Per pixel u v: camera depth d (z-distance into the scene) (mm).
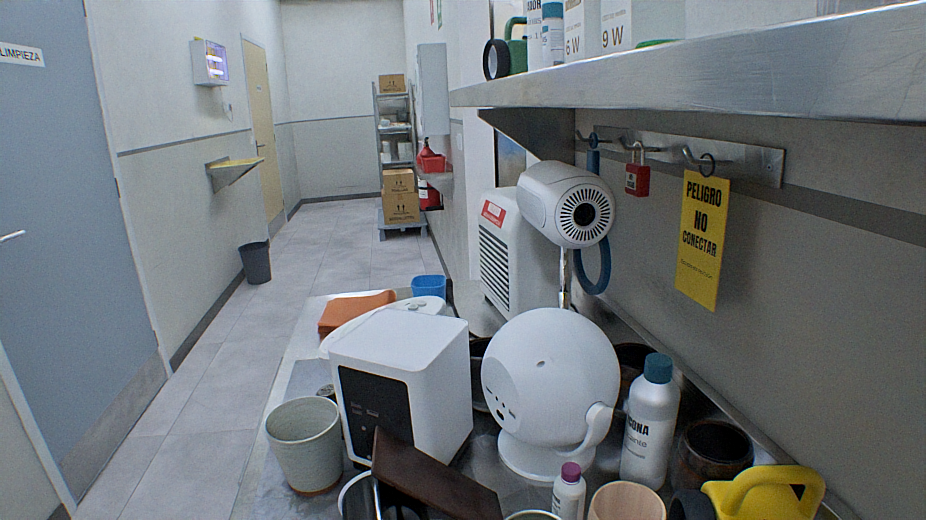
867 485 347
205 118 3178
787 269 432
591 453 538
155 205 2366
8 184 1317
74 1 1674
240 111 4039
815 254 396
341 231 5127
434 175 2731
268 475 527
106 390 1748
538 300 856
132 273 2073
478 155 2319
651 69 237
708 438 470
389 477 394
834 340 380
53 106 1551
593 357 470
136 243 2135
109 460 1694
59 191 1572
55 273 1518
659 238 670
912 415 309
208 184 3181
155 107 2407
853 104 126
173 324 2453
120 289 1954
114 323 1874
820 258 390
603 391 466
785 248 433
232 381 2294
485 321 914
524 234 810
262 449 573
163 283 2387
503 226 841
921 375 301
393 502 391
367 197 6923
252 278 3616
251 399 2142
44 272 1460
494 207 894
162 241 2419
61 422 1450
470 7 2100
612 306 809
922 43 104
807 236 404
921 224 295
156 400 2118
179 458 1729
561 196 560
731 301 522
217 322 2984
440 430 487
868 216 337
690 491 377
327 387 588
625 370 573
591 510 382
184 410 2046
